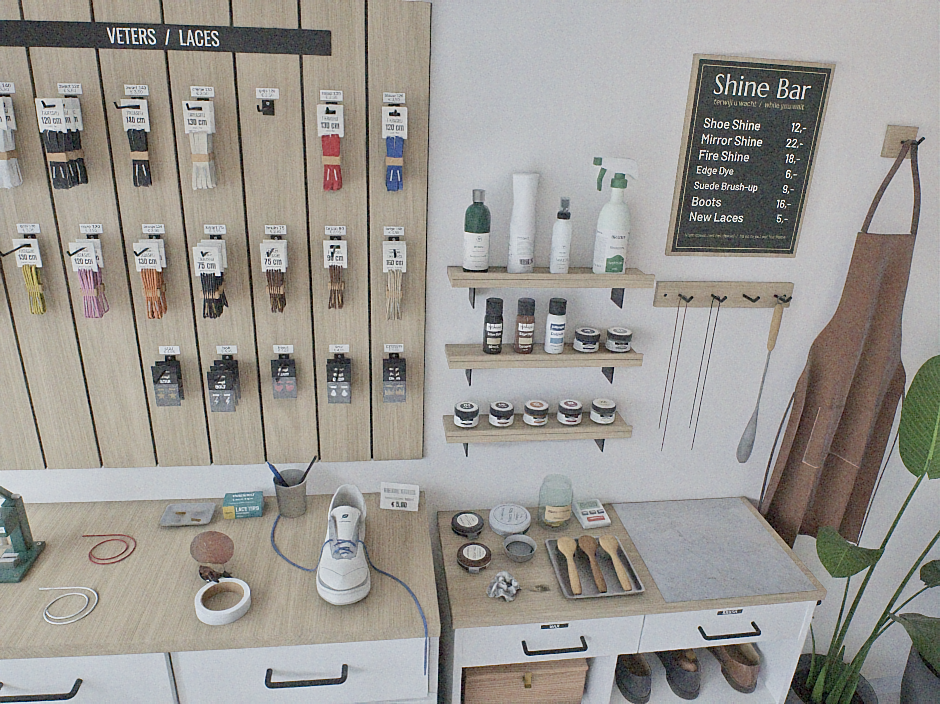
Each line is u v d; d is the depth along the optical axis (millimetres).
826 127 1432
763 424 1706
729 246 1489
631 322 1546
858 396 1649
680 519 1667
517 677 1533
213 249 1248
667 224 1468
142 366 1420
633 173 1346
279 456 1531
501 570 1468
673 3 1296
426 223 1387
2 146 1157
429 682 1320
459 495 1662
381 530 1486
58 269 1309
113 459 1479
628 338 1474
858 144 1456
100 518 1474
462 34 1268
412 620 1238
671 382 1621
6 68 1165
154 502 1541
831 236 1532
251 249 1347
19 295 1317
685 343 1586
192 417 1467
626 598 1400
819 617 2011
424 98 1283
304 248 1361
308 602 1269
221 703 1247
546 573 1465
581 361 1444
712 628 1453
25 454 1446
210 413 1469
